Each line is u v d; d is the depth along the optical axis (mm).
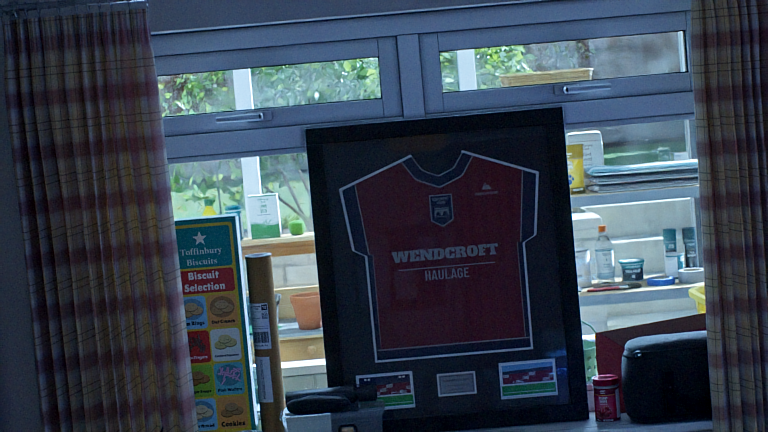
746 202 4244
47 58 4182
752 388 4282
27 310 4377
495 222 4509
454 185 4506
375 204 4505
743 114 4202
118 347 4307
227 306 4471
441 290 4513
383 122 4487
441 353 4517
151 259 4259
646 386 4372
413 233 4508
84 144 4223
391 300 4512
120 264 4260
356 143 4505
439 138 4506
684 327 4579
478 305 4515
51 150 4247
